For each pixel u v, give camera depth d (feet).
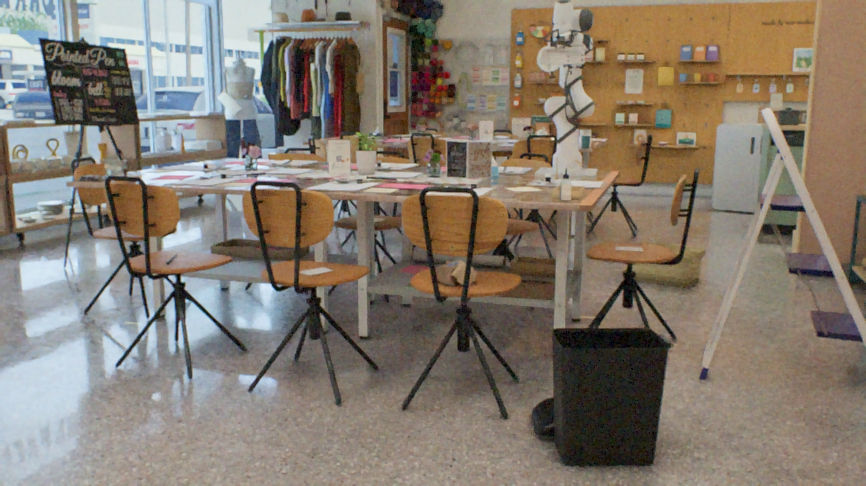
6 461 8.333
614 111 30.112
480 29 31.259
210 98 30.834
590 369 8.015
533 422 9.281
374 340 12.451
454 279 9.616
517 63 30.559
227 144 29.890
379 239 21.004
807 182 16.701
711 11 28.476
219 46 30.750
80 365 11.259
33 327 13.058
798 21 27.700
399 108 31.277
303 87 28.024
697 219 24.575
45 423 9.290
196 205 27.131
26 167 20.246
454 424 9.311
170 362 11.400
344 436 8.974
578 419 8.148
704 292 15.548
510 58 31.111
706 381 10.738
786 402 10.019
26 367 11.168
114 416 9.498
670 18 28.929
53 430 9.099
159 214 10.340
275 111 28.743
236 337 12.573
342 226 14.749
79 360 11.468
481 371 11.086
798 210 10.128
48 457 8.428
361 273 10.231
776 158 11.162
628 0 29.422
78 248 19.630
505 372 11.051
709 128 29.206
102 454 8.503
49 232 21.832
